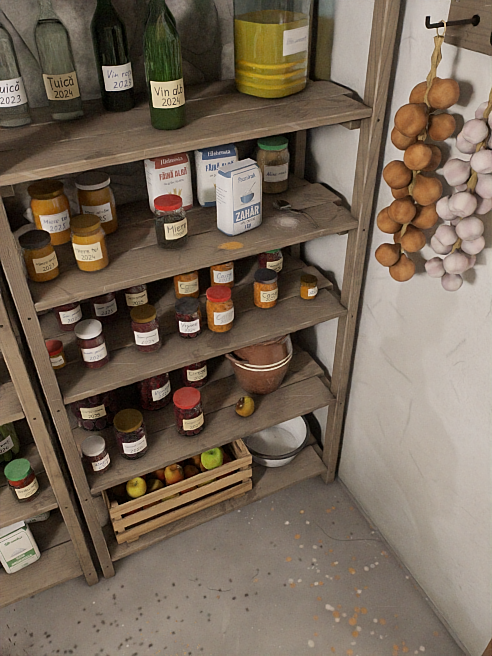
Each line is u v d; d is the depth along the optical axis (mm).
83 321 1402
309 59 1490
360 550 1909
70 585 1832
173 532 1864
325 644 1676
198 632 1710
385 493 1849
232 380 1908
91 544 1945
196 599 1789
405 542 1819
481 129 929
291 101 1311
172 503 1817
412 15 1166
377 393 1718
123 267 1281
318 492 2093
